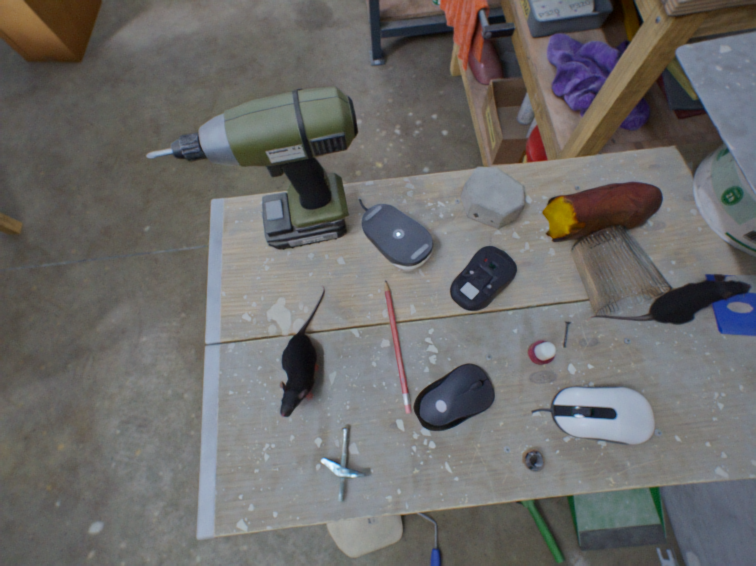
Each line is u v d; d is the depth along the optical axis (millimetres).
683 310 460
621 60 568
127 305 1310
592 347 484
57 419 1197
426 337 496
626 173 564
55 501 1123
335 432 462
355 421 466
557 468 441
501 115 1299
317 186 448
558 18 829
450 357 486
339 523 1025
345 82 1598
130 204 1442
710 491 894
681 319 466
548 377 474
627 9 875
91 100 1614
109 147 1532
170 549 1072
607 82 604
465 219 549
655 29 501
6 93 1638
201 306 1299
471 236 540
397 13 1497
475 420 461
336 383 481
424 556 1044
